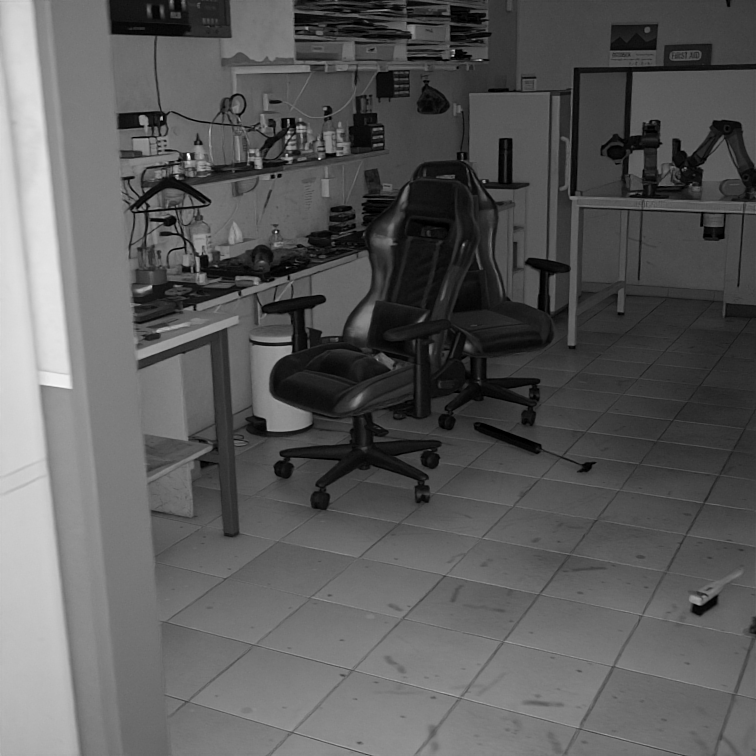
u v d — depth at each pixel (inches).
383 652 111.78
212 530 142.99
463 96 256.75
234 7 166.07
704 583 125.26
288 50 163.69
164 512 149.03
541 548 135.42
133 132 152.85
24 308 63.63
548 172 249.59
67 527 67.49
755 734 96.66
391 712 101.22
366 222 210.08
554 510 147.08
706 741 95.80
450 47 235.74
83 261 61.86
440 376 150.92
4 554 64.32
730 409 188.99
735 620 116.70
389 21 194.62
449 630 115.92
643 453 168.22
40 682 68.29
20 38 59.33
